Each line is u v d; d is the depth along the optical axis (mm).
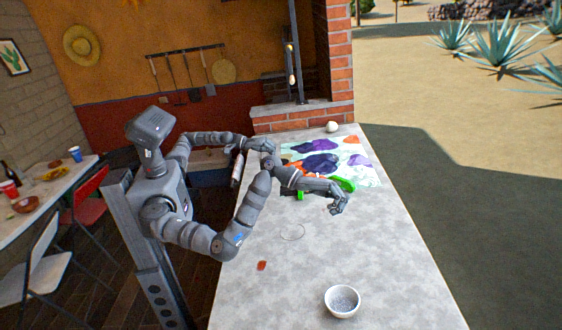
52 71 3136
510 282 1910
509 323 1700
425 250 1074
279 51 3091
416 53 7701
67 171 2519
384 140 3858
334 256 1111
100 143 3595
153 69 3145
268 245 1207
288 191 1510
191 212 1244
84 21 2983
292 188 854
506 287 1885
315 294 985
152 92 3307
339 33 1874
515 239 2199
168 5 2915
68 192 3003
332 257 1108
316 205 1383
